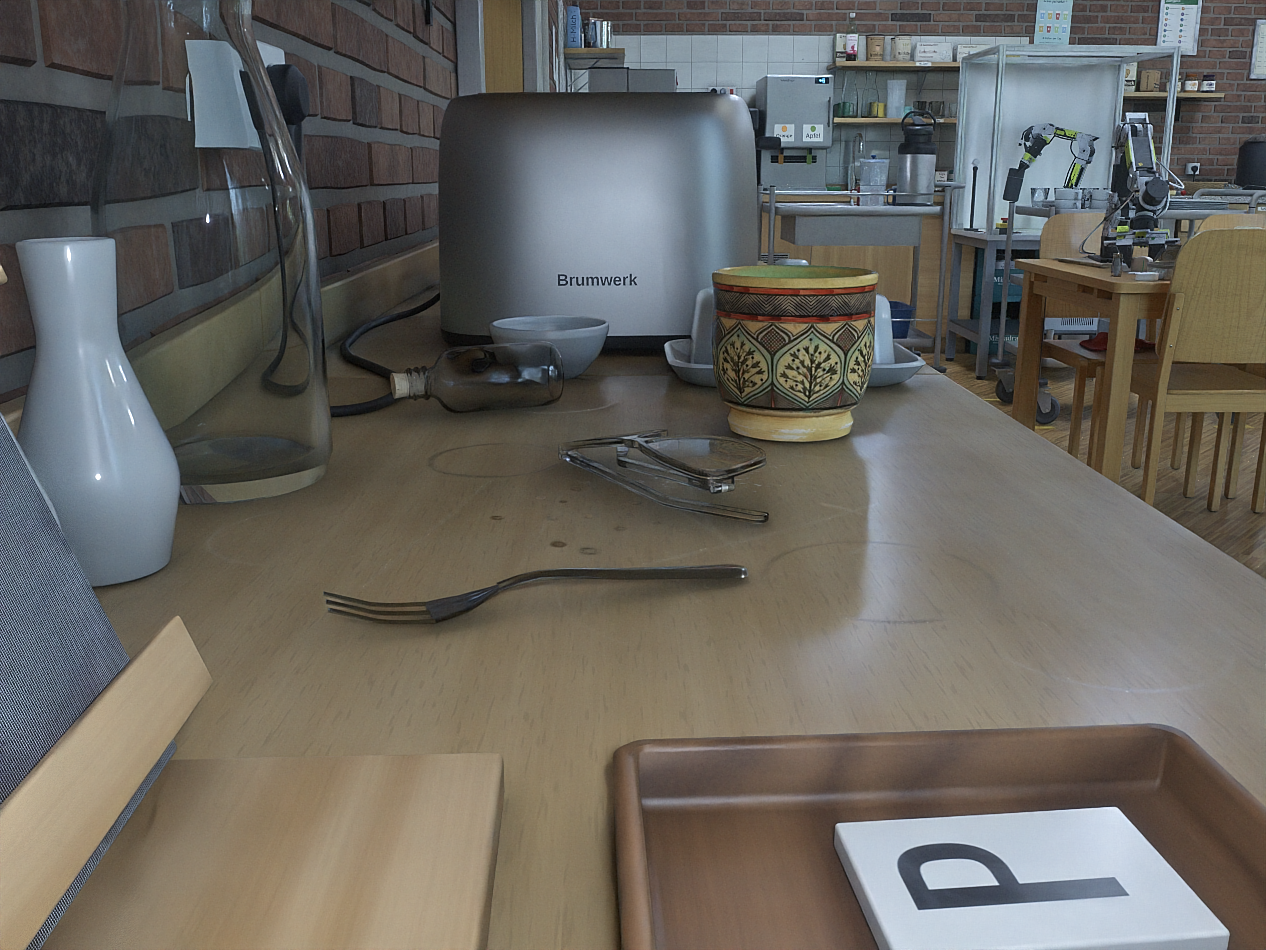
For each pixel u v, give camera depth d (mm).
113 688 210
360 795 238
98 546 382
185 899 203
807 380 574
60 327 373
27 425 377
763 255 6211
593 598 381
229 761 252
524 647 342
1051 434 4449
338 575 403
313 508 484
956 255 6006
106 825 192
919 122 4639
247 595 384
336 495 503
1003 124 5885
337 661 332
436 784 242
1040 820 229
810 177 6349
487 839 223
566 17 5611
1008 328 5745
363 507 485
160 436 398
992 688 313
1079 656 333
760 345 574
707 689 313
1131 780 250
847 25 6481
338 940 192
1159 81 6489
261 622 361
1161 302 2973
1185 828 236
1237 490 3659
